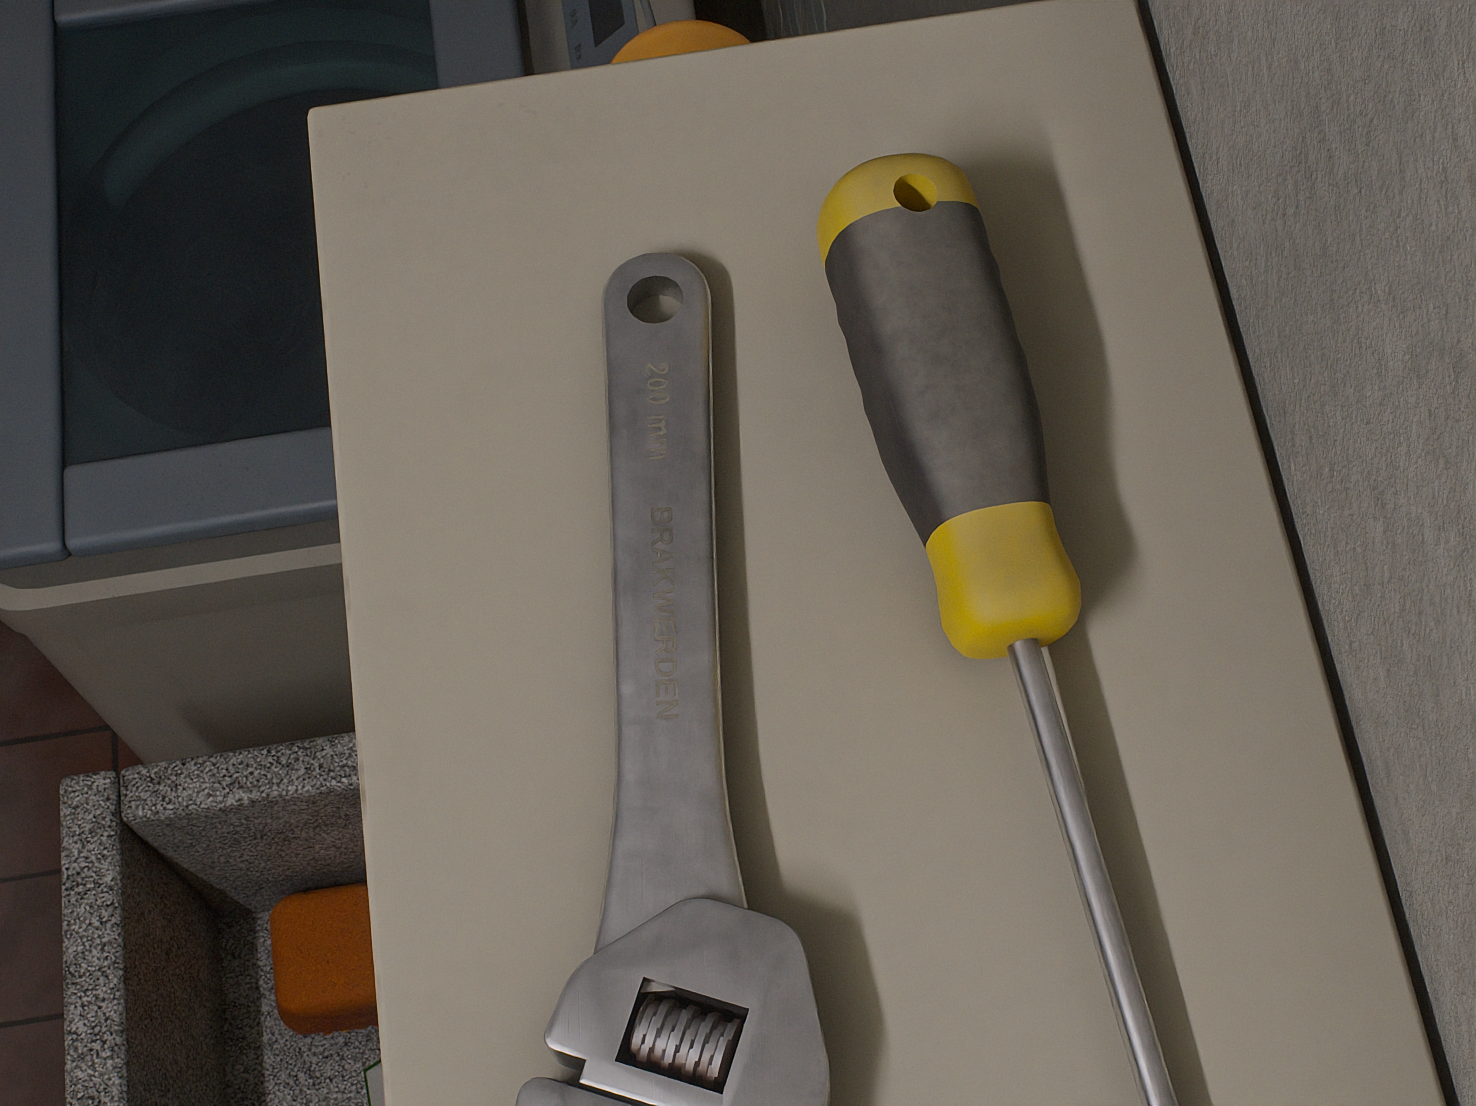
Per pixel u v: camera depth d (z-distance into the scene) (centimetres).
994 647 40.6
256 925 163.4
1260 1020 38.8
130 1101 134.4
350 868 157.3
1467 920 36.5
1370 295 36.6
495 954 39.8
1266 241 42.2
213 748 176.5
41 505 146.1
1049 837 40.3
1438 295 33.4
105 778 142.2
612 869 39.4
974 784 40.8
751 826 40.6
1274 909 39.6
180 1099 145.8
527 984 39.5
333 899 155.9
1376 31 34.3
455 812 41.0
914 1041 38.9
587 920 40.0
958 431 40.7
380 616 42.7
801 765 41.1
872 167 42.8
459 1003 39.4
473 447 44.1
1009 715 41.3
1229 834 40.2
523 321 45.3
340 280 45.9
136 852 144.3
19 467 147.4
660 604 41.5
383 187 46.8
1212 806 40.4
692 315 44.3
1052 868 40.1
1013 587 39.8
